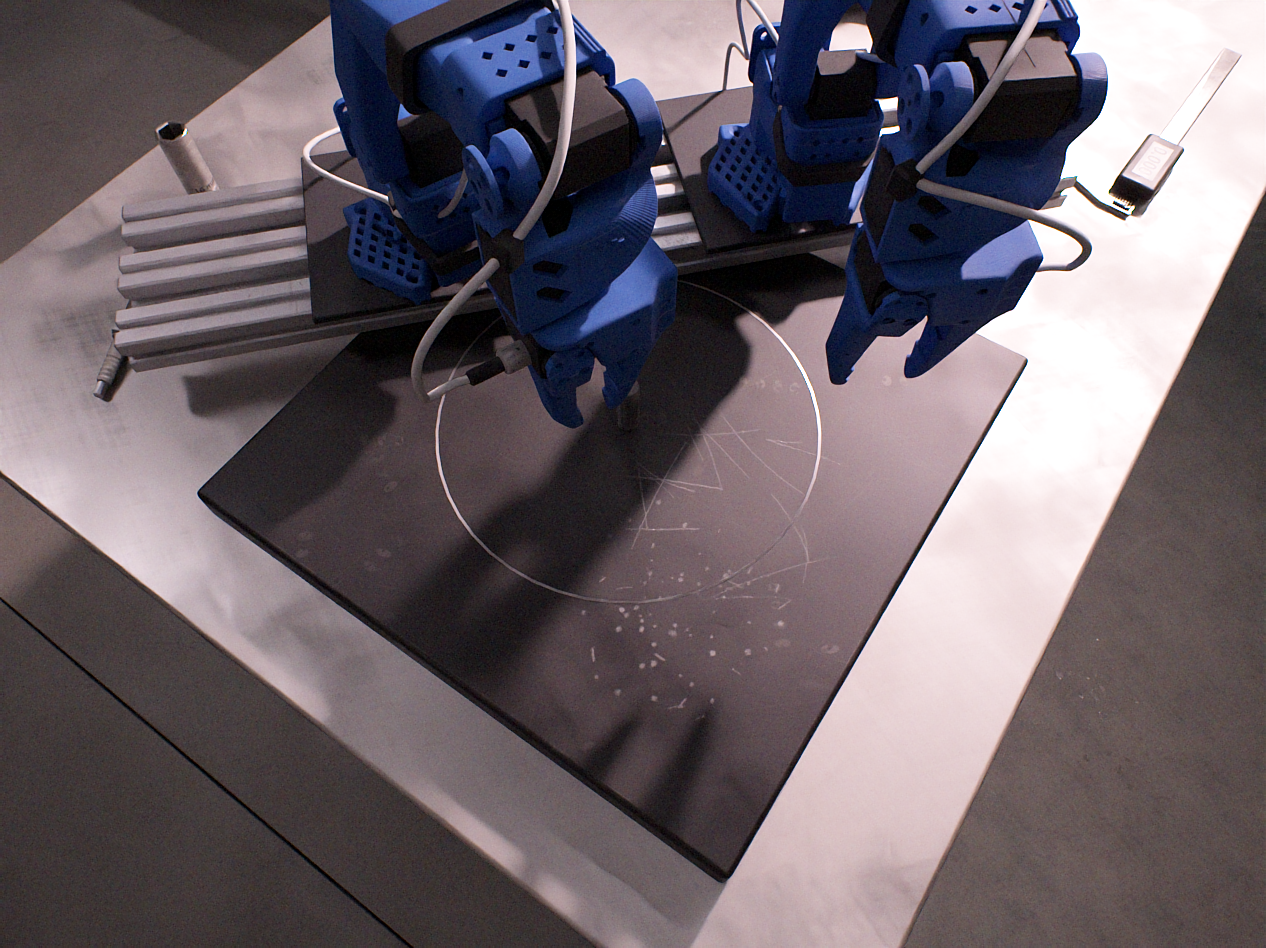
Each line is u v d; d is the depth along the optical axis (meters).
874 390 0.575
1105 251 0.668
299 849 1.274
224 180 0.711
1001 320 0.638
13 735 1.353
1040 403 0.604
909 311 0.365
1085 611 1.433
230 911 1.236
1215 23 0.794
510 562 0.520
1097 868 1.253
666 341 0.595
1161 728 1.344
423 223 0.481
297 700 0.512
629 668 0.489
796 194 0.535
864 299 0.388
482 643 0.496
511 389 0.577
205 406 0.609
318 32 0.798
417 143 0.451
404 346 0.594
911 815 0.480
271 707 1.370
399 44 0.309
